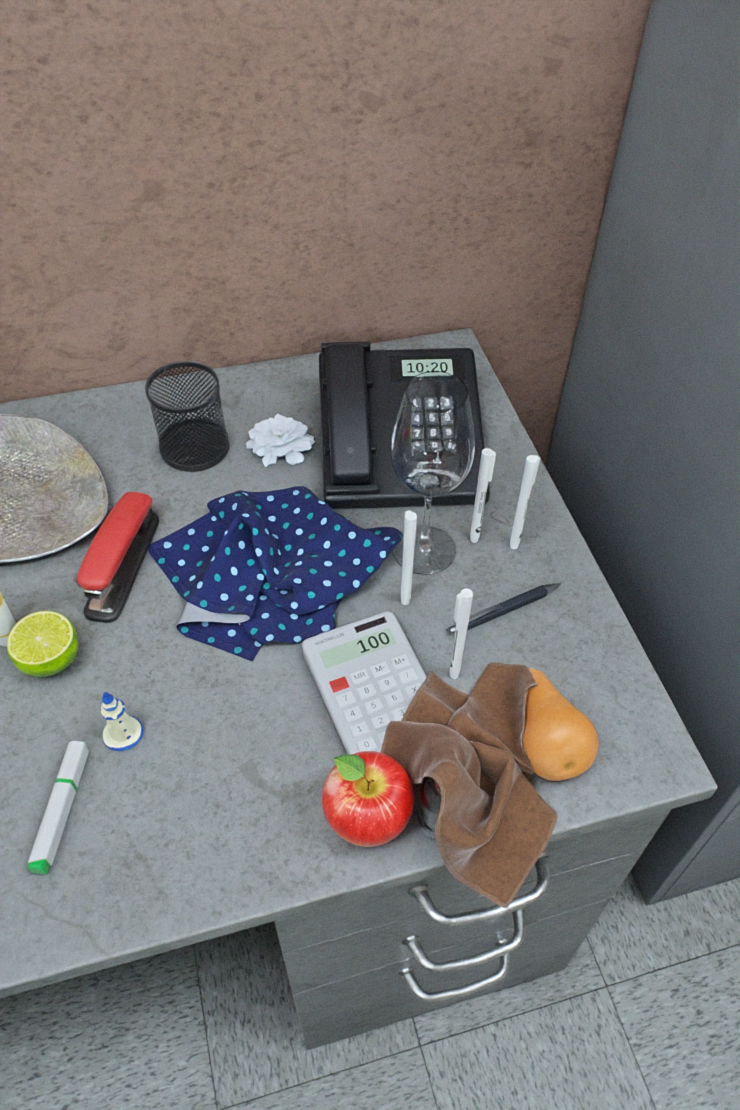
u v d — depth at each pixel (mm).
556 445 1452
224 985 1388
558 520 1024
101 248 1009
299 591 910
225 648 904
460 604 791
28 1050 1325
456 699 873
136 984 1385
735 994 1400
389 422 1049
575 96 1028
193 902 750
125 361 1132
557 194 1122
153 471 1053
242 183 997
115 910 744
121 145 929
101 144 923
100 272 1030
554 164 1088
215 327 1131
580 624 935
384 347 1206
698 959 1431
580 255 1205
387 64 942
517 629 929
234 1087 1303
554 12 949
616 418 1232
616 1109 1300
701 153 930
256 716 859
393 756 808
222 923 741
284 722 856
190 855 775
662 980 1410
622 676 898
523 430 1114
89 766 823
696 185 950
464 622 812
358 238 1090
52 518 1003
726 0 846
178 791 810
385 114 982
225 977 1395
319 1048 1338
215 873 766
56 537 977
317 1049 1337
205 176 979
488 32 946
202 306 1102
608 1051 1346
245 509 968
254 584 931
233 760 830
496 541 1002
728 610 1057
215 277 1077
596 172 1113
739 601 1030
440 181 1063
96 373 1133
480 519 969
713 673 1119
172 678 882
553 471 1487
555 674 897
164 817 795
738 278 913
